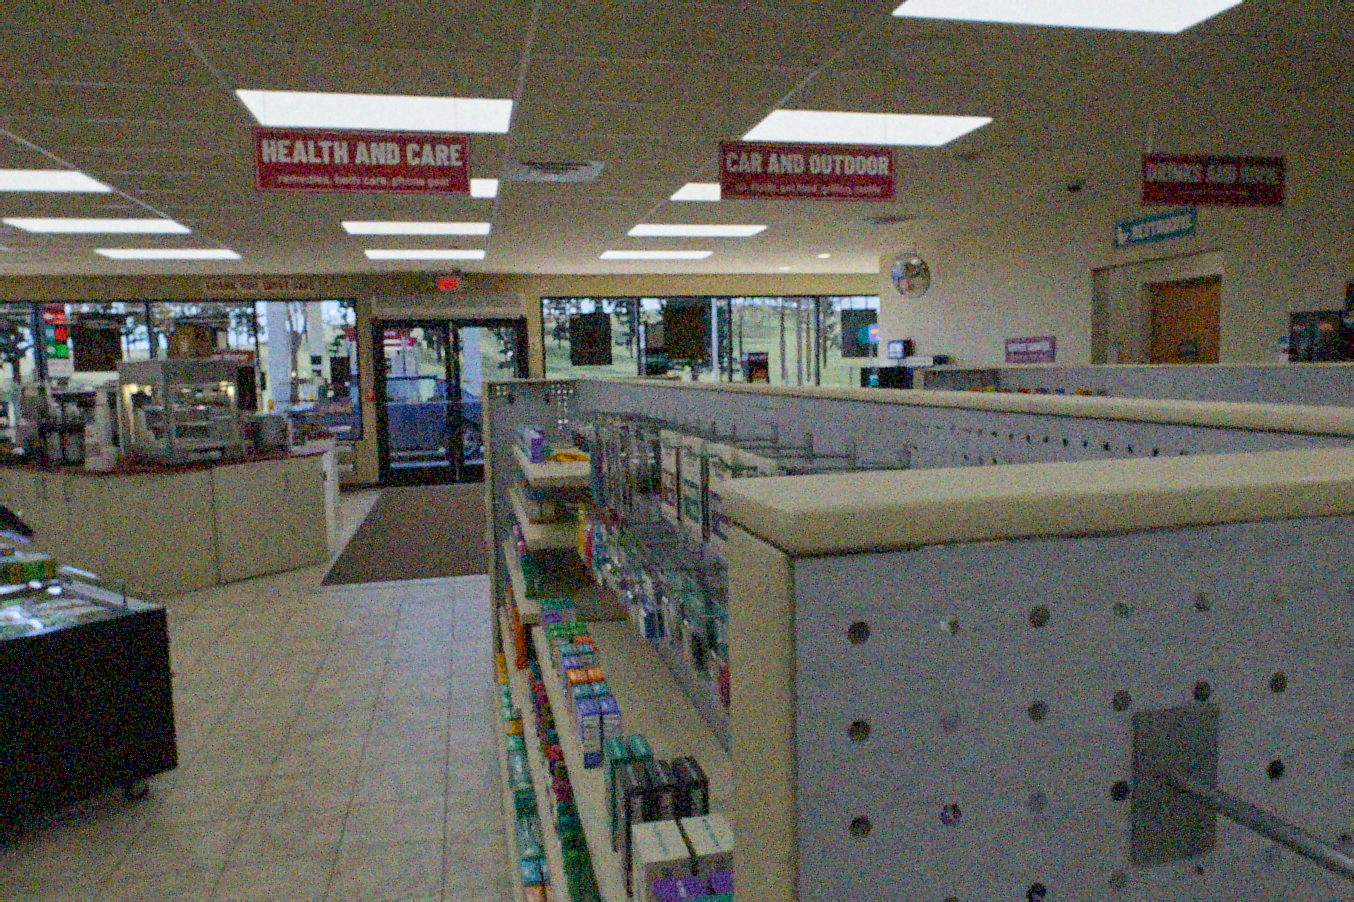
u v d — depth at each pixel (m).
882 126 4.929
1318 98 4.603
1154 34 3.627
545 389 3.985
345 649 4.977
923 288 9.595
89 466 6.302
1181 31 3.584
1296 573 0.264
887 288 10.820
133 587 6.297
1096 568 0.249
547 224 7.986
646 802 1.322
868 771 0.240
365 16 3.249
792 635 0.236
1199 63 4.003
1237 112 4.833
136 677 3.151
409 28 3.372
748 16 3.337
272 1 3.100
